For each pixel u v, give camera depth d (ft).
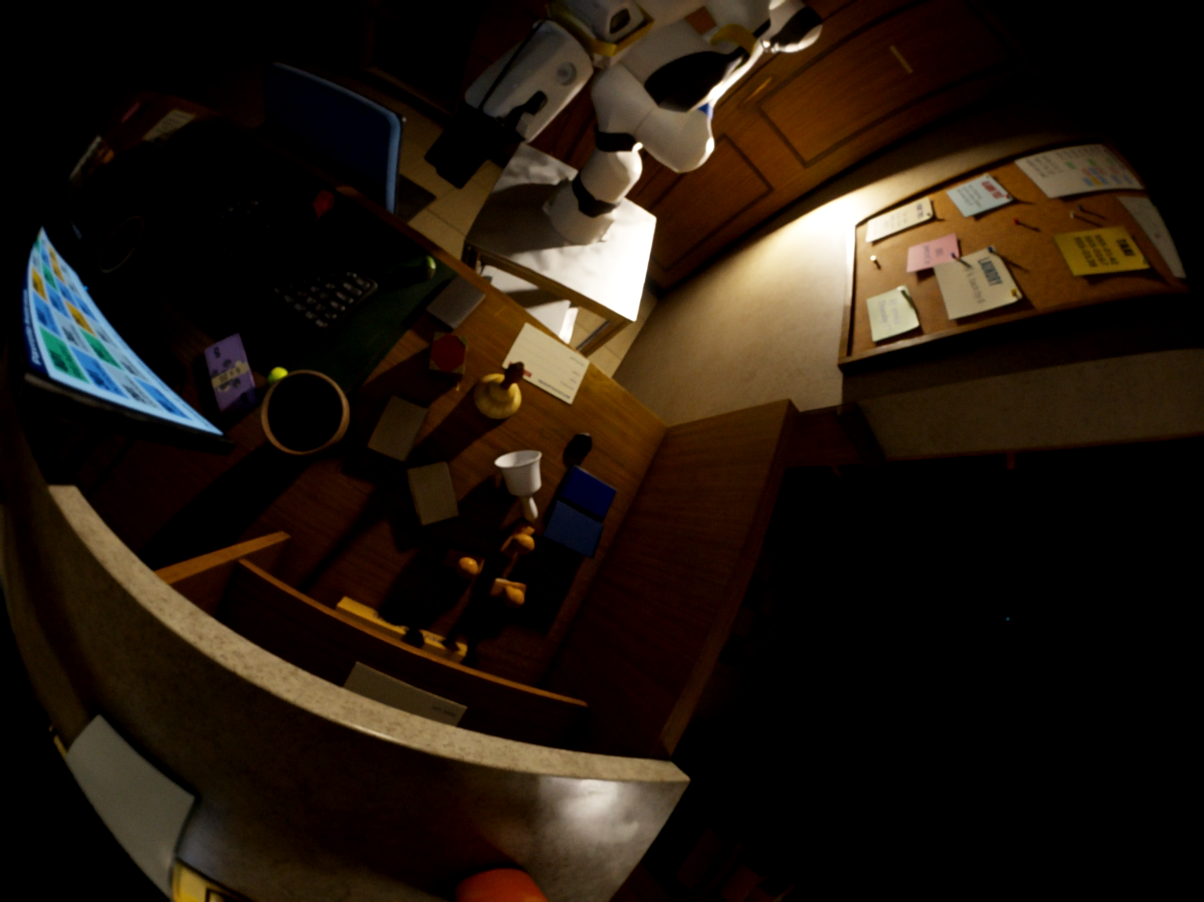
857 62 1.367
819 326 1.791
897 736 7.552
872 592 10.363
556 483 1.946
